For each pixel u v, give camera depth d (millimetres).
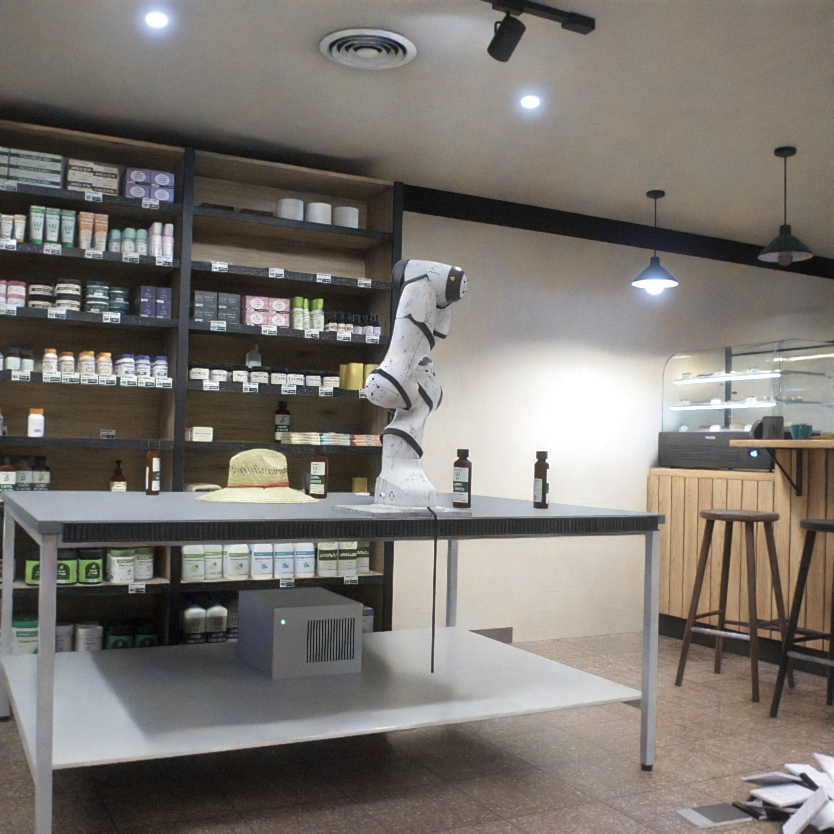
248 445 3874
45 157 3549
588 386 5080
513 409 4859
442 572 4654
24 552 3763
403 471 2608
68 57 3130
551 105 3487
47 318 3672
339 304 4408
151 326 3856
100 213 3863
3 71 3253
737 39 2870
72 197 3572
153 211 3815
